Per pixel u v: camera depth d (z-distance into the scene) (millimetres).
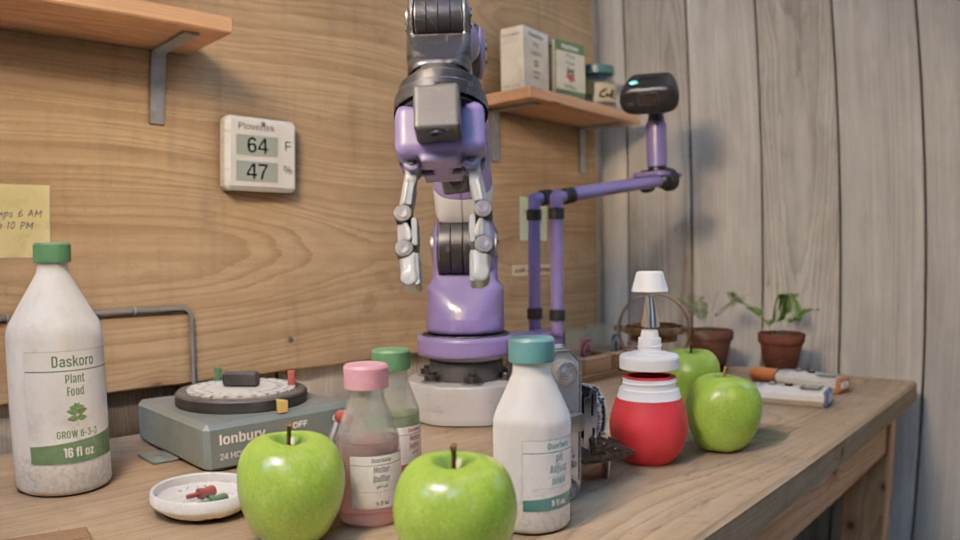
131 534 494
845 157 1153
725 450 695
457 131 493
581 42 1404
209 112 856
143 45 779
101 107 760
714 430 688
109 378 774
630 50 1433
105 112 764
